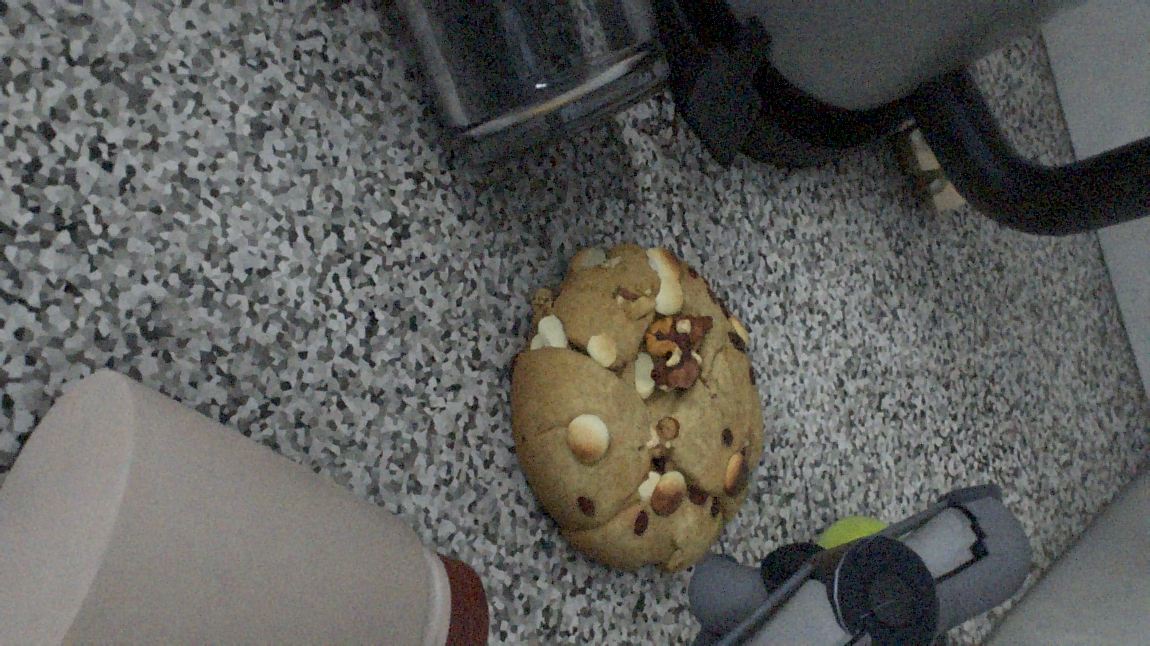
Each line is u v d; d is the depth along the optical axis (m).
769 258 0.411
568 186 0.355
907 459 0.448
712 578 0.208
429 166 0.323
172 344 0.271
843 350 0.432
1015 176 0.380
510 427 0.330
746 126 0.351
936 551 0.165
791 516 0.402
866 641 0.154
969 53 0.364
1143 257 0.547
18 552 0.220
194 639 0.212
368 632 0.241
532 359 0.319
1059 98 0.552
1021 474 0.496
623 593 0.349
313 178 0.299
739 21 0.366
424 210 0.320
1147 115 0.525
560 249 0.350
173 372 0.271
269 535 0.223
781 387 0.407
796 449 0.408
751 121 0.353
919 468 0.452
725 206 0.400
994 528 0.166
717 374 0.333
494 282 0.332
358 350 0.301
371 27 0.316
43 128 0.260
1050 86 0.550
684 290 0.335
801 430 0.411
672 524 0.323
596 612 0.342
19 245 0.254
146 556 0.202
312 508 0.236
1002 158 0.384
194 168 0.280
